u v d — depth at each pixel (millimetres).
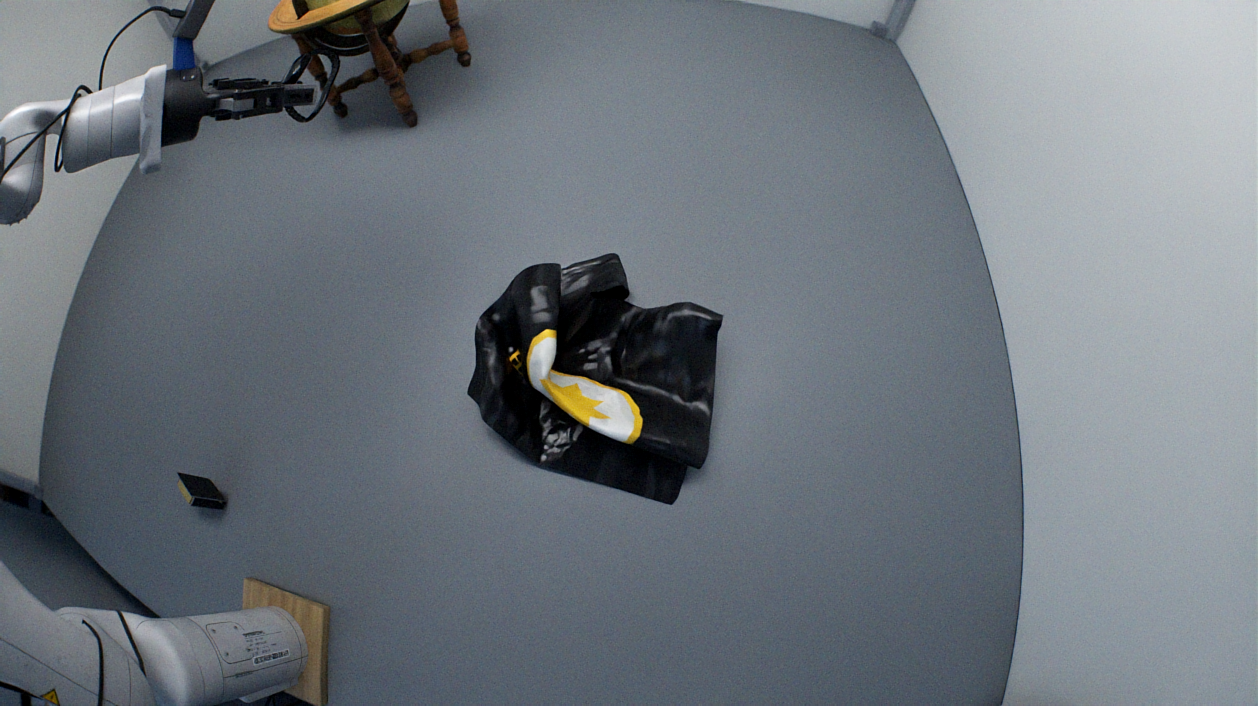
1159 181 203
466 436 478
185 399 491
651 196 580
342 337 518
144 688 139
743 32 721
